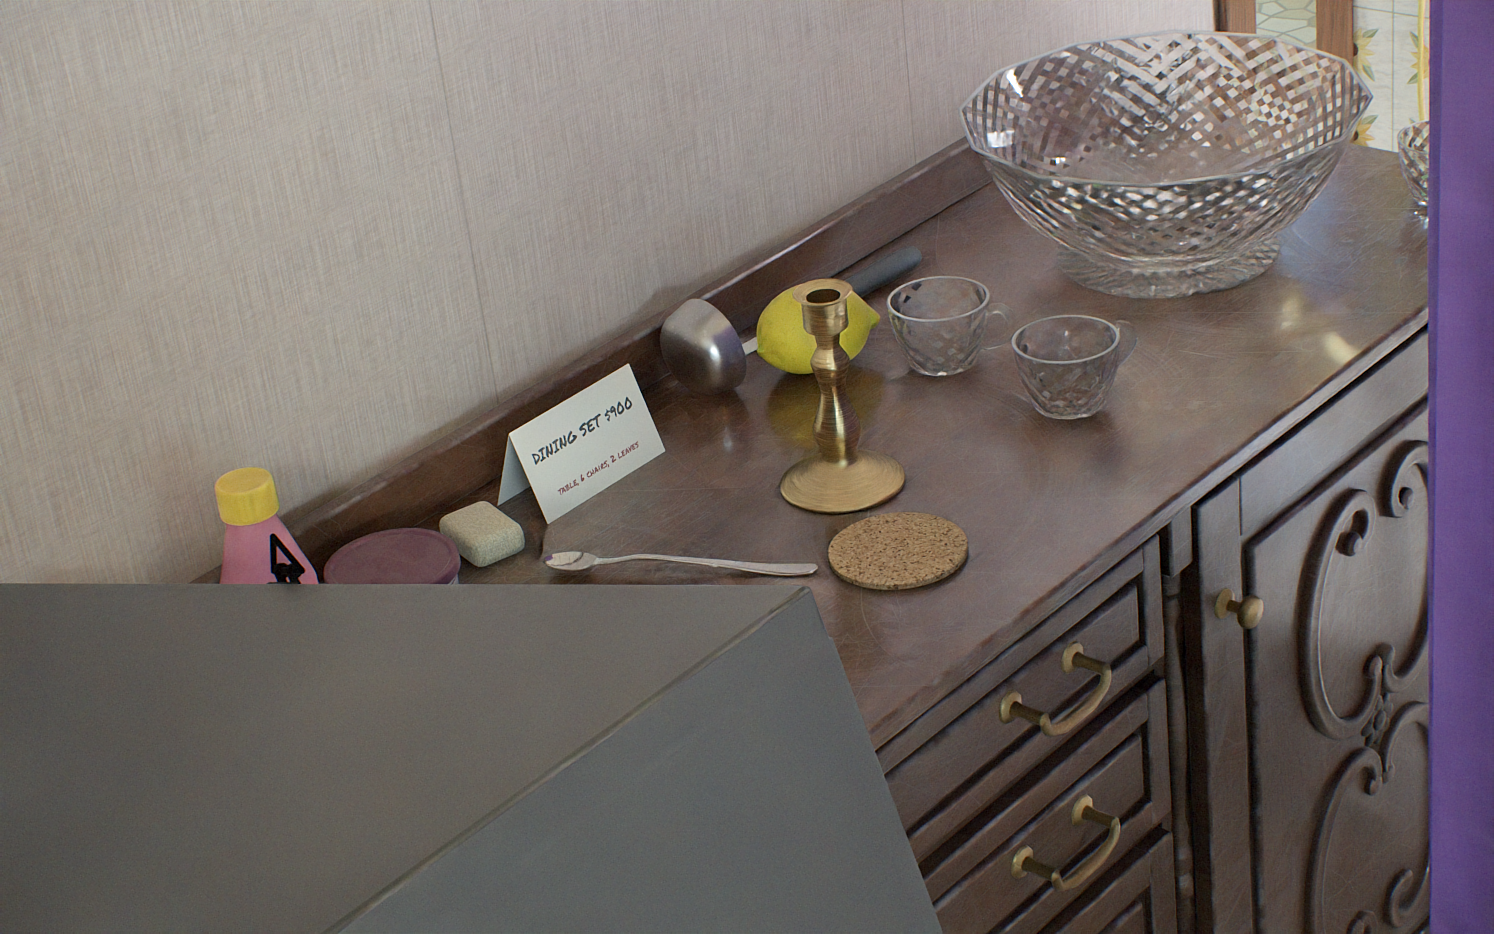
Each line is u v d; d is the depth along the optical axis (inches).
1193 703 86.55
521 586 36.12
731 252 93.62
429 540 79.92
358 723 33.30
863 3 95.64
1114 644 81.86
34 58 71.21
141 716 36.56
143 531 77.63
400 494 82.62
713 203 92.32
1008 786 80.24
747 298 92.46
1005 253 95.90
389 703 33.59
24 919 31.03
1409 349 90.55
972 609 76.15
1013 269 94.72
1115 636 81.79
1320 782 93.53
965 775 77.51
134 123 74.01
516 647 33.90
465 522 81.48
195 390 77.78
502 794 29.55
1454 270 55.95
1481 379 56.81
